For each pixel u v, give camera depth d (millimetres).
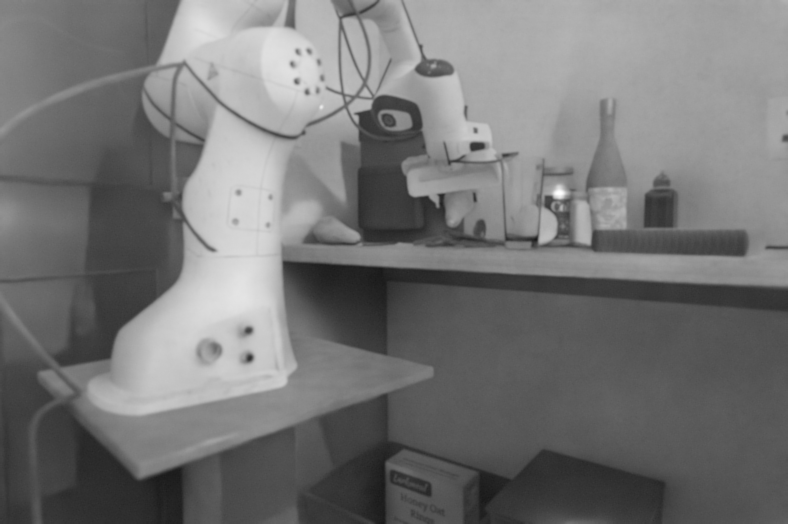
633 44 1062
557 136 1170
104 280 883
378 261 938
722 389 995
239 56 488
